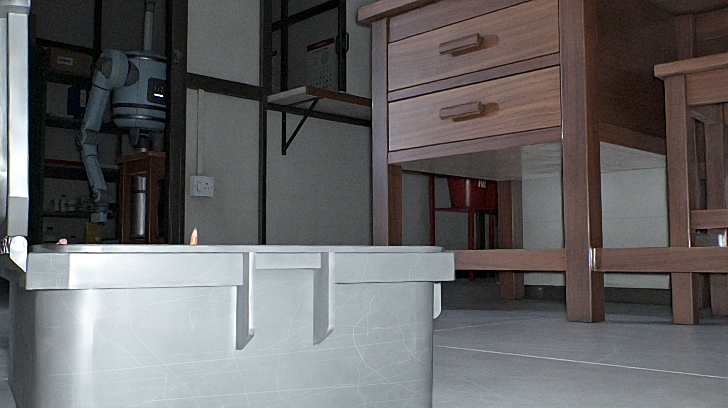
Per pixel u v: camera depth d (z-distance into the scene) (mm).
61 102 6758
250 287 457
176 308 459
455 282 3668
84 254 423
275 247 486
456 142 1650
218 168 3241
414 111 1749
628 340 1096
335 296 514
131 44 7285
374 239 1824
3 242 507
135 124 3957
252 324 456
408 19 1785
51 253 419
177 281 448
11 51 411
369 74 3937
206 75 3225
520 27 1539
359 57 3891
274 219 3443
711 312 1638
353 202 3813
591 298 1390
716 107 1561
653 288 1957
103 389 435
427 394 551
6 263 543
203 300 467
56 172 6663
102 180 3789
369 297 527
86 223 3741
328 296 484
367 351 524
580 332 1215
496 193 4284
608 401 634
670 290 1903
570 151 1436
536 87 1503
